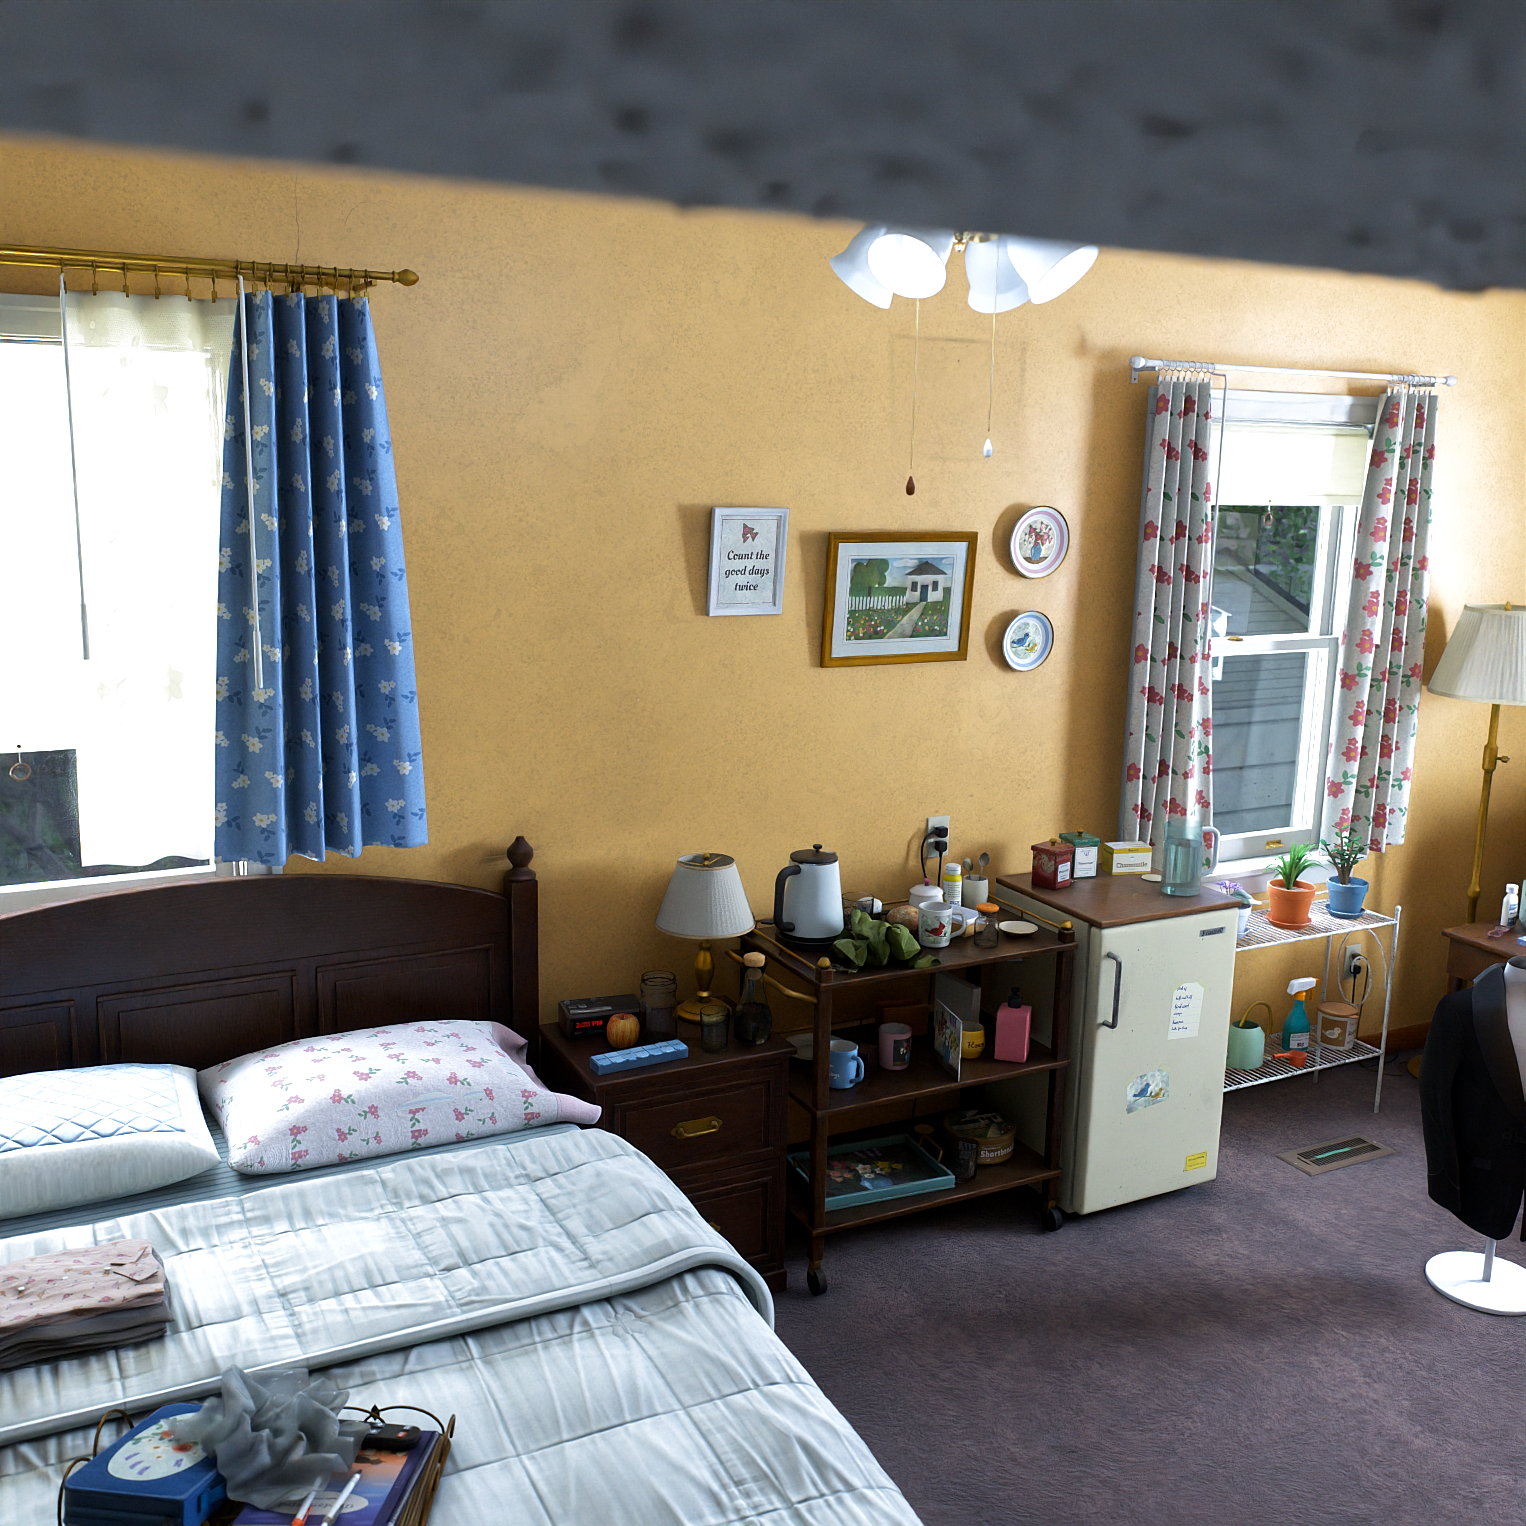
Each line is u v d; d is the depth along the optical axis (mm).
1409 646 4729
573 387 3408
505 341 3317
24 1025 3065
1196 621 4248
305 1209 2656
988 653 4081
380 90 276
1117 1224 3981
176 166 2954
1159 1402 3237
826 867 3665
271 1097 2949
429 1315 2352
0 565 2945
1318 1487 2981
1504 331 4786
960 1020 3676
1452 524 4838
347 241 3127
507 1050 3465
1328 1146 4471
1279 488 4470
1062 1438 3111
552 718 3531
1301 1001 4624
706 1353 2315
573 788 3588
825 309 3665
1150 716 4269
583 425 3435
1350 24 220
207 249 3007
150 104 293
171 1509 1814
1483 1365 3398
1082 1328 3504
